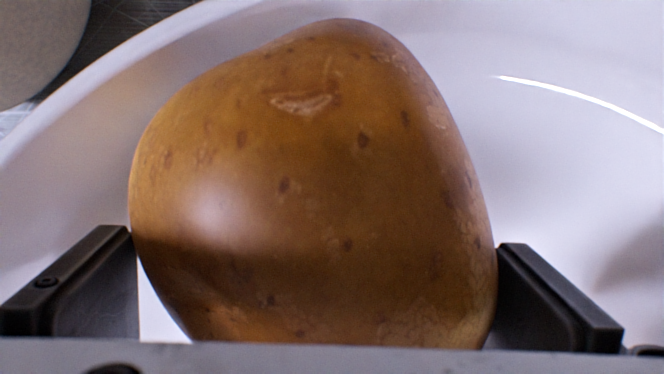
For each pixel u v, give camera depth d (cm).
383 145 7.9
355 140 7.8
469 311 9.0
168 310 10.4
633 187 14.0
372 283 8.0
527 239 14.1
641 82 13.3
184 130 8.2
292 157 7.7
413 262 8.1
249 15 10.0
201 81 8.7
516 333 9.8
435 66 13.9
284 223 7.8
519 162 14.0
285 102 7.9
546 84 13.9
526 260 10.1
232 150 7.9
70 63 14.8
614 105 13.8
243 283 8.3
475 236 8.8
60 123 10.0
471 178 9.1
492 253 9.5
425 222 8.1
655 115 13.7
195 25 9.7
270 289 8.2
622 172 14.0
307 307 8.2
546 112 14.0
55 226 13.1
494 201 14.1
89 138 11.3
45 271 8.3
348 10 11.1
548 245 14.1
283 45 8.6
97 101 10.2
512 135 14.0
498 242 14.1
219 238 8.1
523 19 12.0
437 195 8.3
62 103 9.7
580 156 14.0
